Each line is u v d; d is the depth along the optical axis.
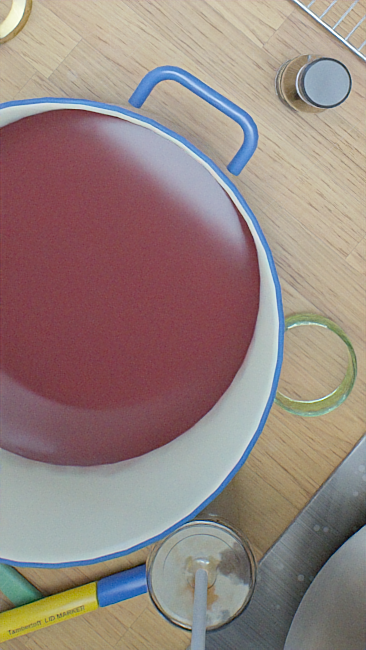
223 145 0.467
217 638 0.450
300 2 0.455
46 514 0.366
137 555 0.456
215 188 0.420
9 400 0.414
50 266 0.417
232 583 0.370
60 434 0.413
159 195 0.419
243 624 0.451
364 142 0.468
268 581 0.452
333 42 0.470
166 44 0.469
